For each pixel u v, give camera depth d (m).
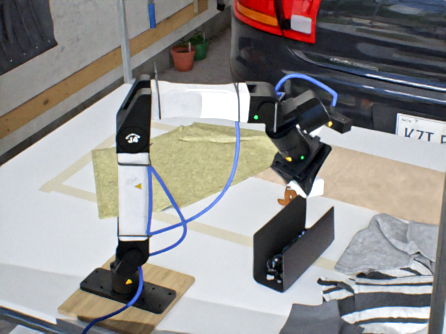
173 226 1.591
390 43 2.579
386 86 2.618
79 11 3.787
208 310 1.648
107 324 1.594
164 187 1.523
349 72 2.682
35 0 3.405
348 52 2.674
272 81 2.839
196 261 1.793
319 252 1.788
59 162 2.190
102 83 4.070
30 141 3.652
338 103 2.707
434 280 1.198
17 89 3.497
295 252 1.684
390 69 2.615
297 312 1.633
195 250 1.829
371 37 2.605
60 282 1.733
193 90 1.481
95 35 3.938
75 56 3.824
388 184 2.071
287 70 2.796
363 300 1.621
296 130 1.550
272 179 2.097
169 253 1.820
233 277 1.742
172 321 1.619
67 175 2.128
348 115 2.702
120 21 2.547
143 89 1.451
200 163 2.171
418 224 1.841
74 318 1.631
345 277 1.739
